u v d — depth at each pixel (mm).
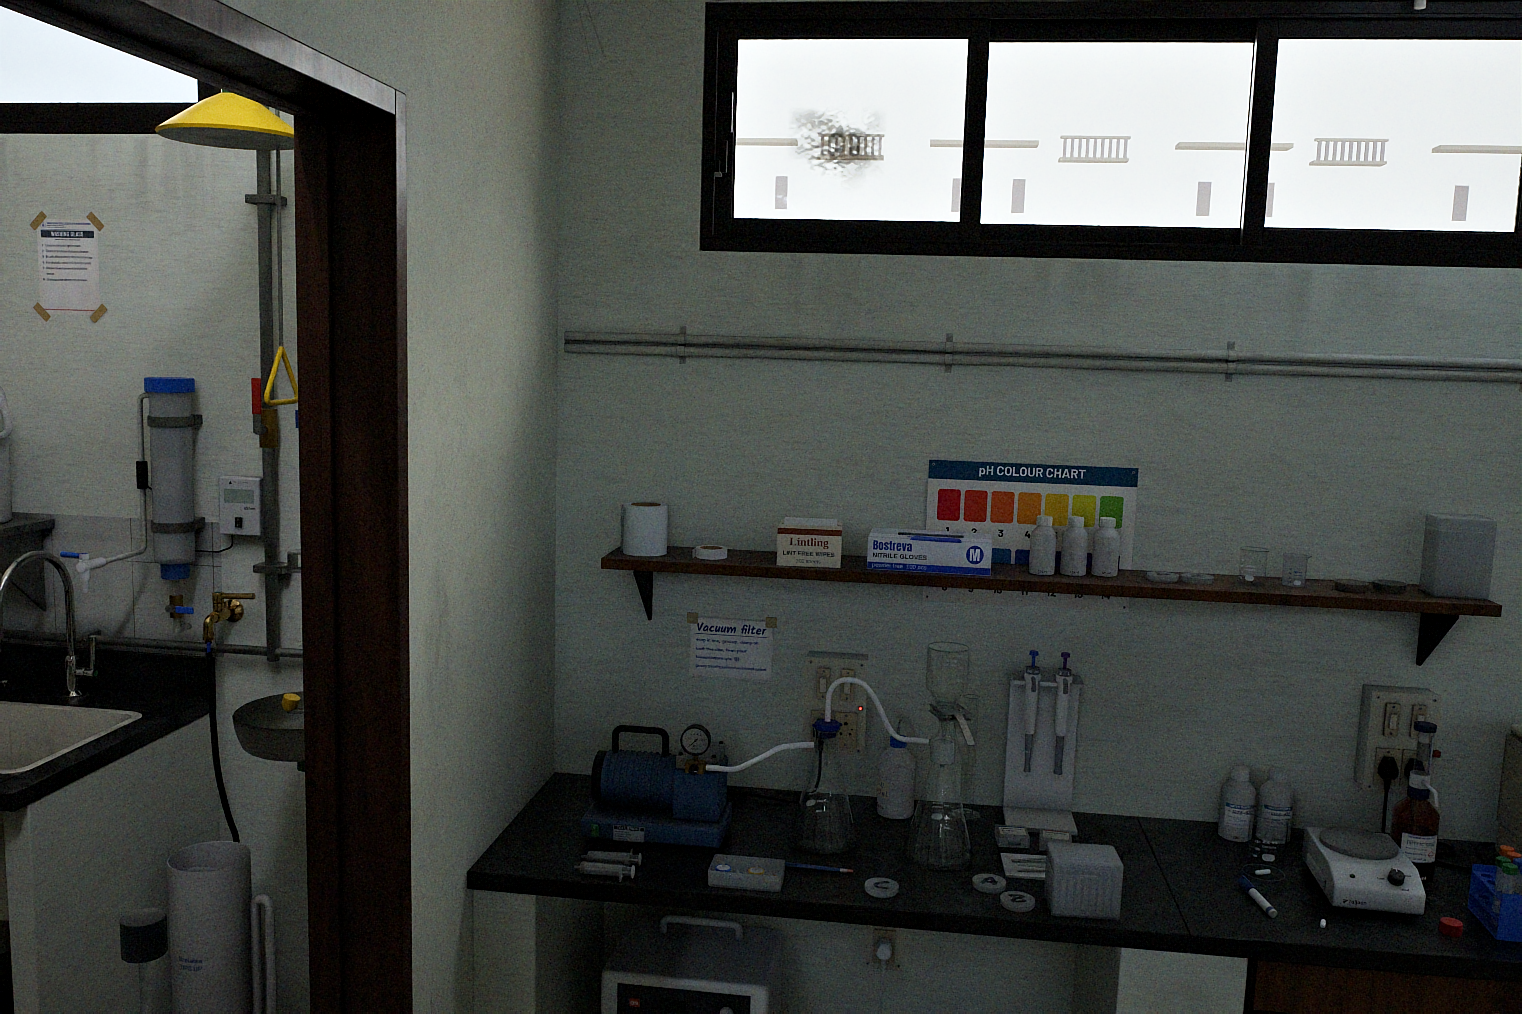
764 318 2548
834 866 2276
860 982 2699
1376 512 2433
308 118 1734
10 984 2969
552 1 2468
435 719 2033
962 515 2540
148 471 2778
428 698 1999
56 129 2711
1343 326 2398
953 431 2525
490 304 2200
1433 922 2112
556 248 2574
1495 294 2354
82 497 2808
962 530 2544
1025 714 2487
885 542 2416
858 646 2607
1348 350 2402
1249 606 2488
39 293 2761
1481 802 2474
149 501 2787
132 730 2552
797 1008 2727
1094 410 2482
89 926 2413
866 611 2595
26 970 2273
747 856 2309
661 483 2621
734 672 2646
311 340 1825
